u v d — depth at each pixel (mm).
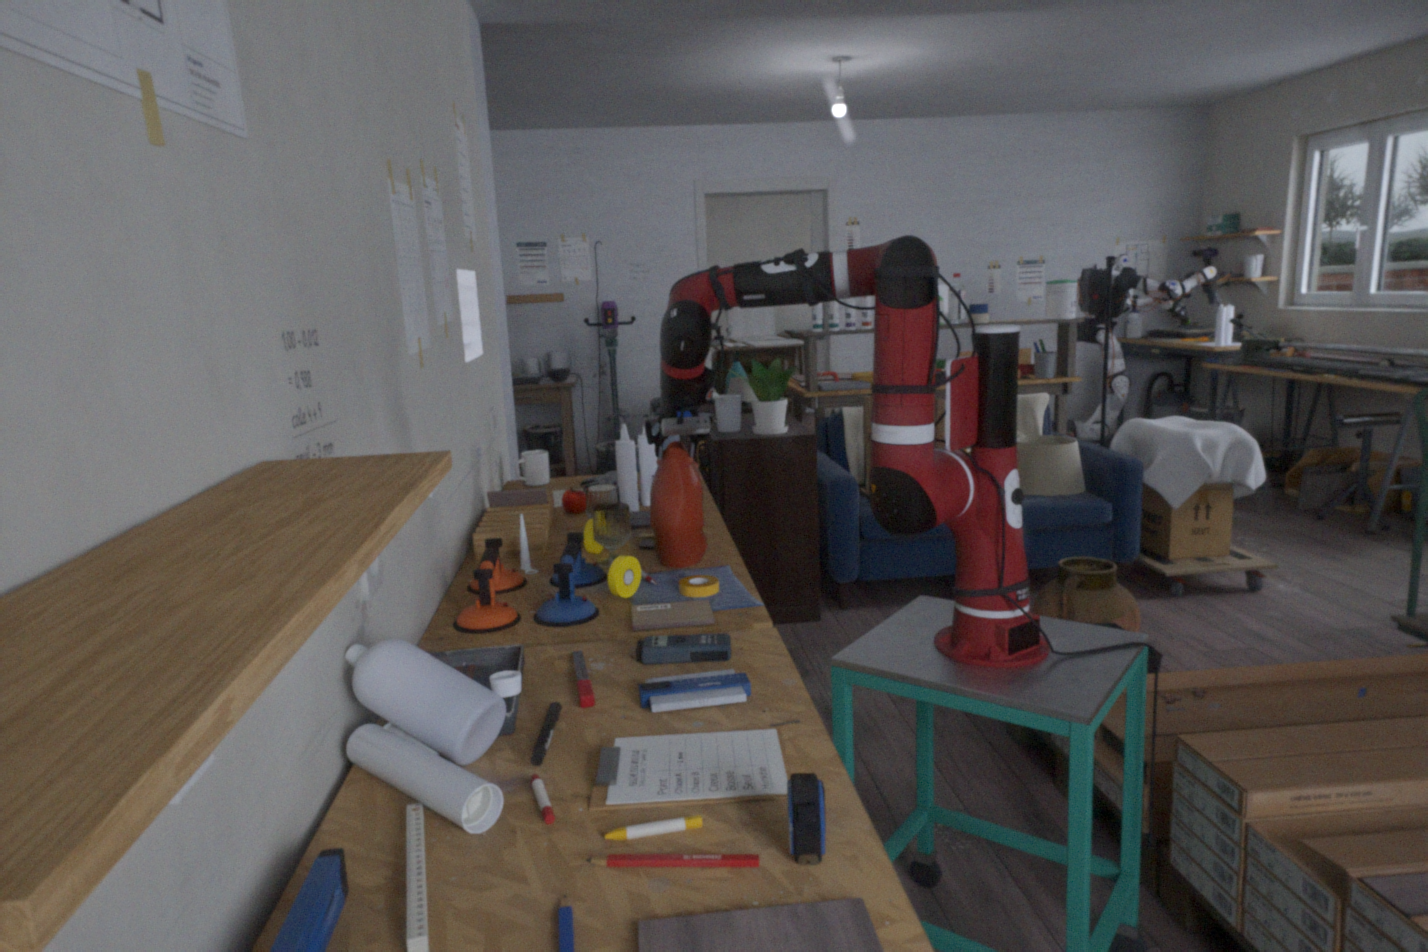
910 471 1598
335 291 1250
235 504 748
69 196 655
